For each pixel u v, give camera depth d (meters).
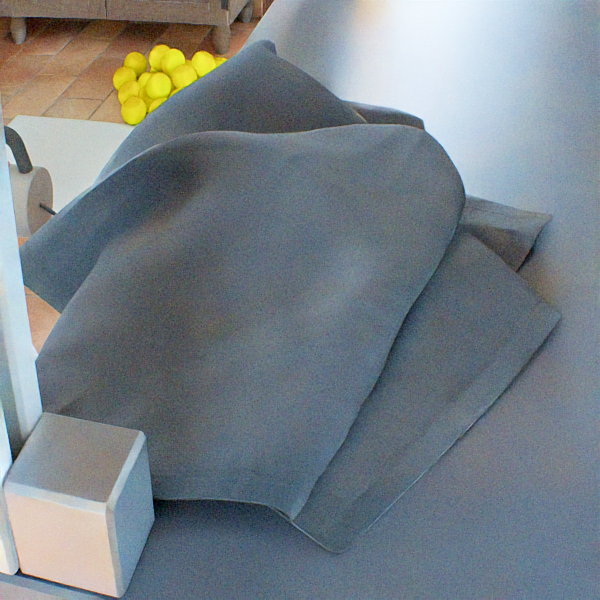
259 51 0.399
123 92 2.762
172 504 0.260
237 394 0.283
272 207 0.330
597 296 0.338
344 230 0.324
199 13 3.020
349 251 0.319
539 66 0.506
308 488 0.256
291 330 0.298
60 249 0.352
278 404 0.272
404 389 0.296
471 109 0.459
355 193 0.334
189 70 2.736
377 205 0.332
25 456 0.232
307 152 0.341
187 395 0.289
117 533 0.225
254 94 0.398
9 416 0.237
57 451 0.233
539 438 0.281
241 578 0.240
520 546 0.248
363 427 0.283
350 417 0.276
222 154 0.339
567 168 0.414
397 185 0.340
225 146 0.339
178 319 0.315
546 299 0.336
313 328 0.294
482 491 0.264
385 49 0.518
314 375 0.278
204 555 0.246
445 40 0.531
